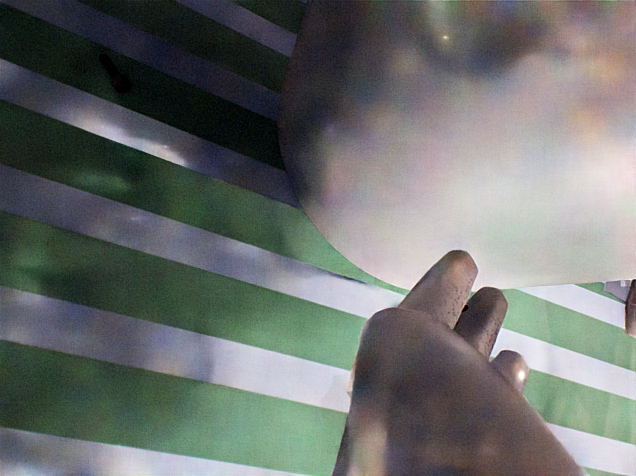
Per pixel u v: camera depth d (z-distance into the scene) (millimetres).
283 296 249
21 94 225
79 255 213
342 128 175
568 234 133
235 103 275
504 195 132
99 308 209
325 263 267
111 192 228
